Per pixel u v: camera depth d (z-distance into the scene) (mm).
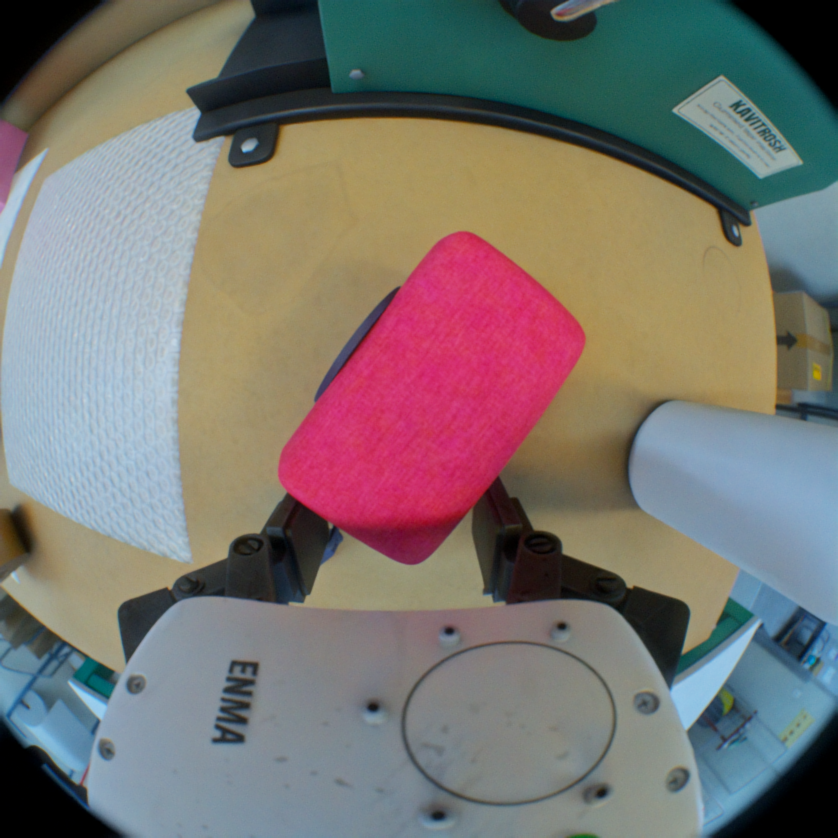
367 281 158
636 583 196
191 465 160
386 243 156
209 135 129
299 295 155
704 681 212
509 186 157
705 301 175
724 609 274
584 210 161
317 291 156
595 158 157
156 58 105
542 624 51
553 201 159
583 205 161
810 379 562
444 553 177
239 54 114
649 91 89
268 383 159
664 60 58
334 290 157
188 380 155
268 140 136
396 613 57
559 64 93
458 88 128
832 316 753
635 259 167
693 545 199
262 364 158
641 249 167
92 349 145
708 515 107
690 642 222
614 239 165
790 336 623
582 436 176
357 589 176
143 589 165
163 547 160
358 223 153
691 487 120
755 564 76
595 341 171
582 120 138
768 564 68
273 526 90
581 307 168
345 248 155
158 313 148
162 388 154
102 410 149
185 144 134
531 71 104
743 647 218
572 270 165
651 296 171
